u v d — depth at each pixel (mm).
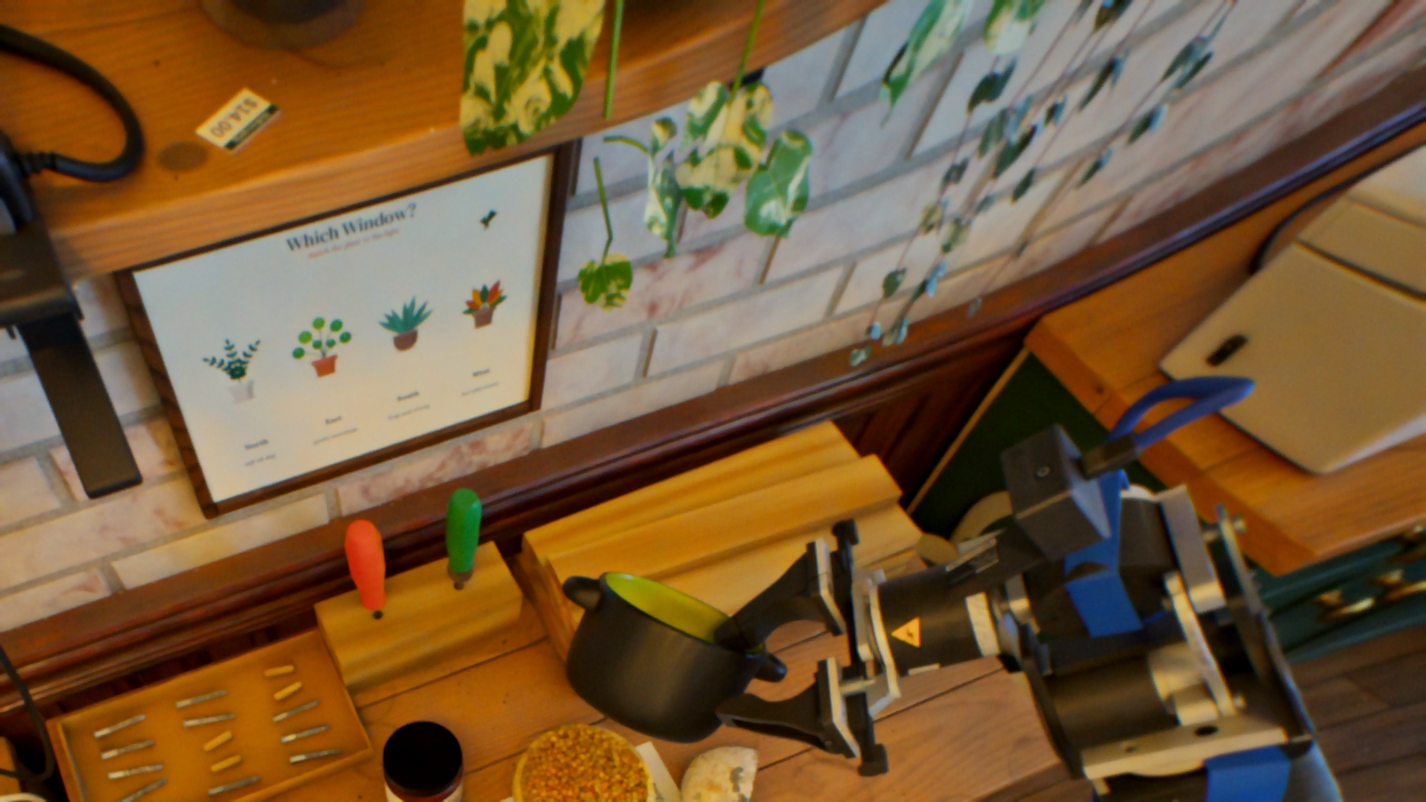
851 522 558
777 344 914
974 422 1124
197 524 807
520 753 893
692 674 535
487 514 914
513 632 936
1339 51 963
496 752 893
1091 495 412
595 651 558
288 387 709
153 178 371
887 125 745
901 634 490
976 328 980
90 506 744
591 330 795
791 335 914
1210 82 903
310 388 718
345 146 380
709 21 405
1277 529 894
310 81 394
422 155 390
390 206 612
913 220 843
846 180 770
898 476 1244
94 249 370
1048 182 890
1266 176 1020
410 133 383
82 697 939
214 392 685
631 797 784
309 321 665
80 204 365
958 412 1160
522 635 944
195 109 386
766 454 953
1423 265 842
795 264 825
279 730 897
